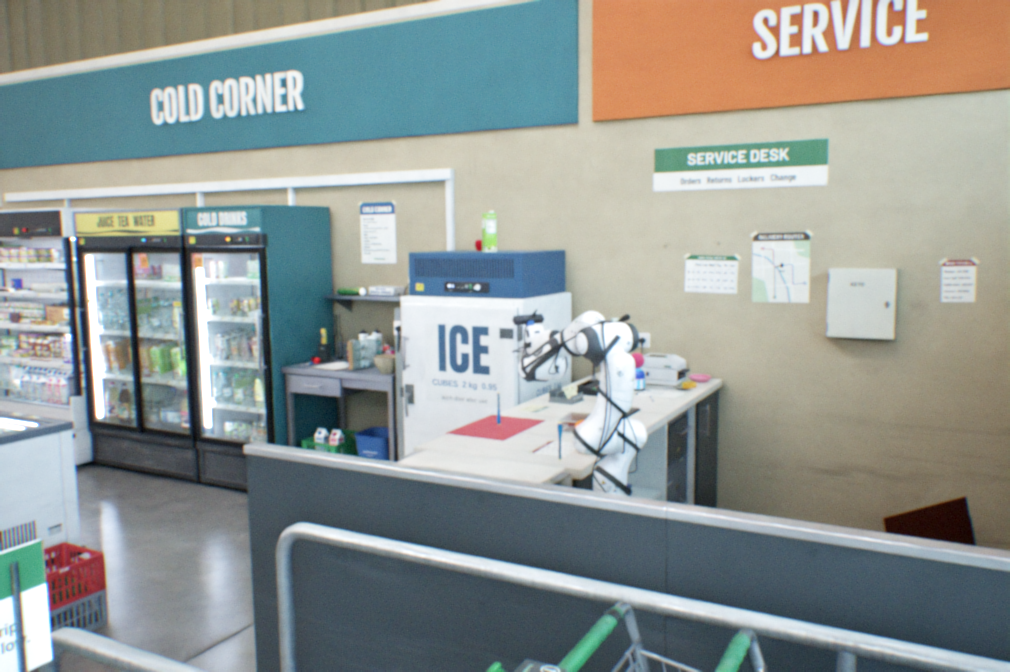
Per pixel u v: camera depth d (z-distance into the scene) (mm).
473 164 5448
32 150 7554
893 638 1697
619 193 4998
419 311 4860
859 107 4329
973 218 4142
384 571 2313
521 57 5169
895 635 1695
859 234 4396
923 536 3922
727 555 1843
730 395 4816
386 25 5612
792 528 1762
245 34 6260
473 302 4751
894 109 4254
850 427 4524
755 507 4819
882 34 4196
